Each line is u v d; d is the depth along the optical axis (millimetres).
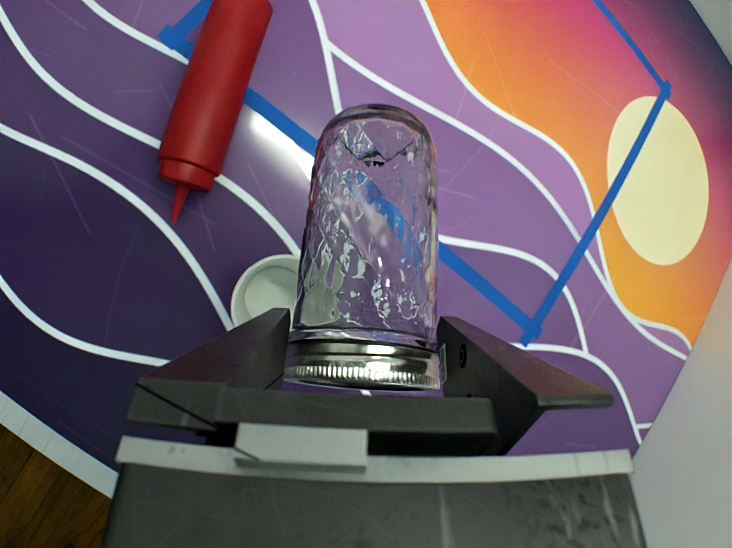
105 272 355
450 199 448
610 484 73
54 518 1048
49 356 343
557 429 510
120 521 63
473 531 67
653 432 558
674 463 500
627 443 554
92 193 348
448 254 451
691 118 565
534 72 473
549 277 491
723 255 602
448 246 450
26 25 316
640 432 561
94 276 352
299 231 405
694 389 542
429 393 453
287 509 68
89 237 349
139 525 63
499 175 464
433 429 75
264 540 64
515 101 467
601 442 536
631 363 544
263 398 77
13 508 1009
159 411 78
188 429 77
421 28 429
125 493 66
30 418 340
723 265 604
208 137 327
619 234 523
